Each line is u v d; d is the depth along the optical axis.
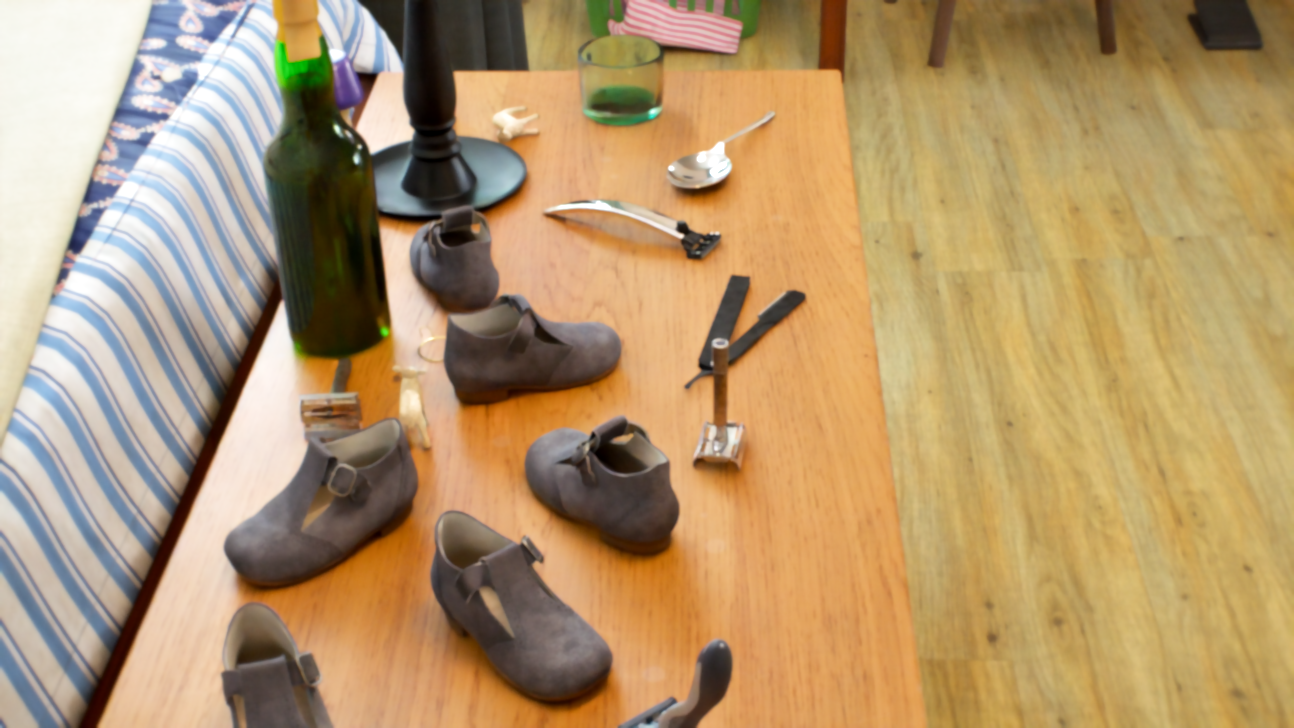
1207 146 2.645
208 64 1.602
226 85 1.587
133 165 1.425
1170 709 1.630
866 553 1.113
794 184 1.558
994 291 2.292
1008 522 1.875
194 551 1.131
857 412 1.249
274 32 1.718
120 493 1.218
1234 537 1.845
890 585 1.086
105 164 1.416
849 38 3.041
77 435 1.182
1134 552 1.827
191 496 1.327
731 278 1.404
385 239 1.487
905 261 2.365
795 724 0.985
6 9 1.685
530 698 1.008
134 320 1.293
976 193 2.531
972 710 1.635
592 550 1.122
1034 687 1.659
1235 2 3.023
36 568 1.091
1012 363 2.143
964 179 2.570
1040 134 2.694
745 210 1.517
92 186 1.383
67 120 1.463
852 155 2.647
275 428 1.248
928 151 2.652
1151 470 1.949
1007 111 2.769
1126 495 1.911
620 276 1.424
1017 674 1.675
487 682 1.020
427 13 1.473
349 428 1.246
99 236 1.324
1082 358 2.149
